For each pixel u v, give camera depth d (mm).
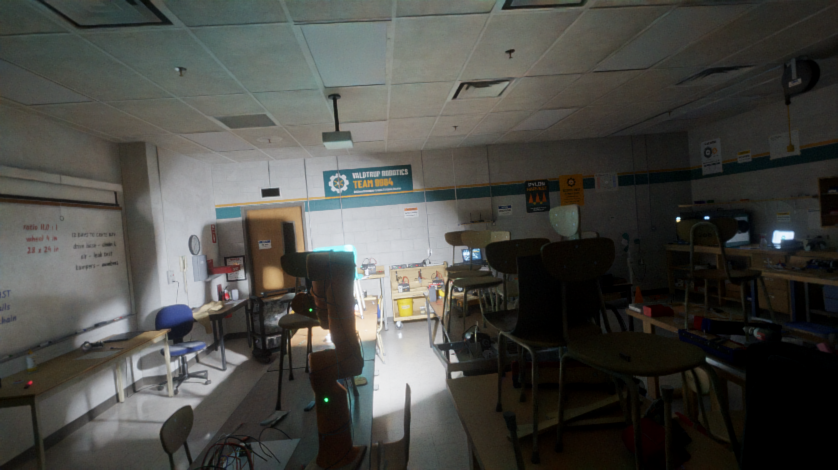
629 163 7592
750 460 1222
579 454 1575
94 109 3775
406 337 6223
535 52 3329
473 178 7358
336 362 1616
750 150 6421
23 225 3567
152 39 2592
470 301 4187
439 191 7313
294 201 7112
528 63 3558
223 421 3875
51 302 3792
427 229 7287
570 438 1691
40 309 3665
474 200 7366
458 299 4288
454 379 2427
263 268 7194
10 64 2737
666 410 1095
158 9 2422
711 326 2539
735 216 6343
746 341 2502
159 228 5198
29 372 3313
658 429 1458
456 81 3845
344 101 4171
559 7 2622
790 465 1133
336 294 1575
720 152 6984
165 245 5306
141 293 5070
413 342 5928
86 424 4074
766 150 6164
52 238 3868
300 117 4608
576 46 3280
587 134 7179
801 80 3943
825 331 3858
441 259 7338
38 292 3660
